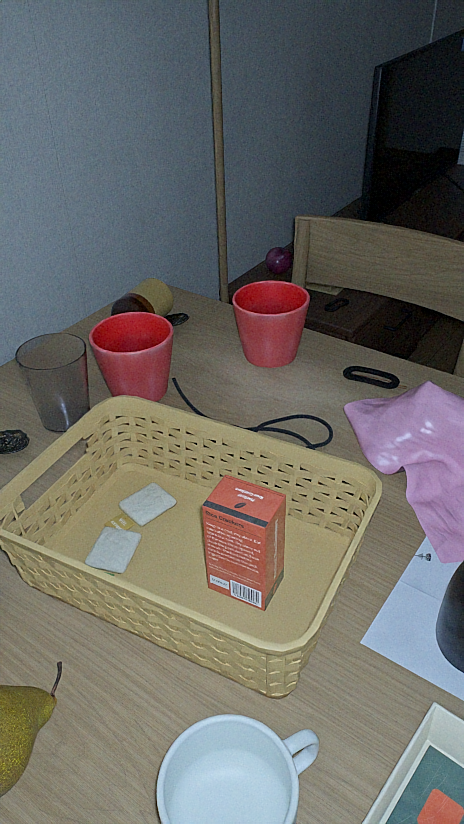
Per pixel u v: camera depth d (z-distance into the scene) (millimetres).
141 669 590
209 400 907
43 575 616
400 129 1876
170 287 1178
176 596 647
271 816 488
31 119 1150
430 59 1881
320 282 1322
